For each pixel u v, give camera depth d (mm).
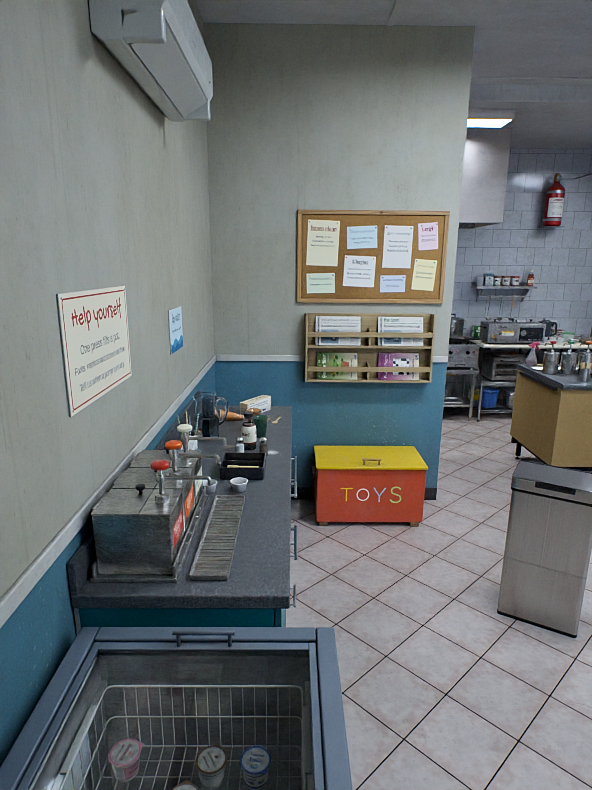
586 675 2275
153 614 1324
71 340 1289
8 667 1022
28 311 1091
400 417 3804
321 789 892
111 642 1233
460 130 3318
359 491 3476
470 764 1864
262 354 3678
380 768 1846
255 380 3725
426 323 3619
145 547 1346
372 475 3447
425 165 3369
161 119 2175
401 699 2140
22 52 1061
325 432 3829
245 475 1996
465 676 2263
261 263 3518
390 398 3767
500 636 2512
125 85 1709
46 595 1178
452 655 2385
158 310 2145
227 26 3160
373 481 3458
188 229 2748
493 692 2180
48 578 1188
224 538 1566
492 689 2195
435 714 2070
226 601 1304
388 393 3757
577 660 2361
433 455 3882
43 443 1161
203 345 3231
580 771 1841
